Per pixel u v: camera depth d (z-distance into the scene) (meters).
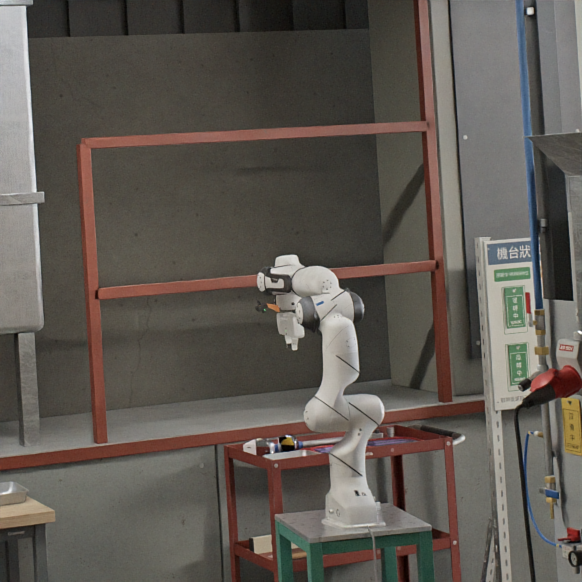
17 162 5.976
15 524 5.363
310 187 7.189
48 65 6.798
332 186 7.226
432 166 6.460
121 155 6.893
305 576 6.208
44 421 6.587
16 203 5.953
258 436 6.152
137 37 6.939
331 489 5.324
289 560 5.452
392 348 7.035
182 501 6.050
